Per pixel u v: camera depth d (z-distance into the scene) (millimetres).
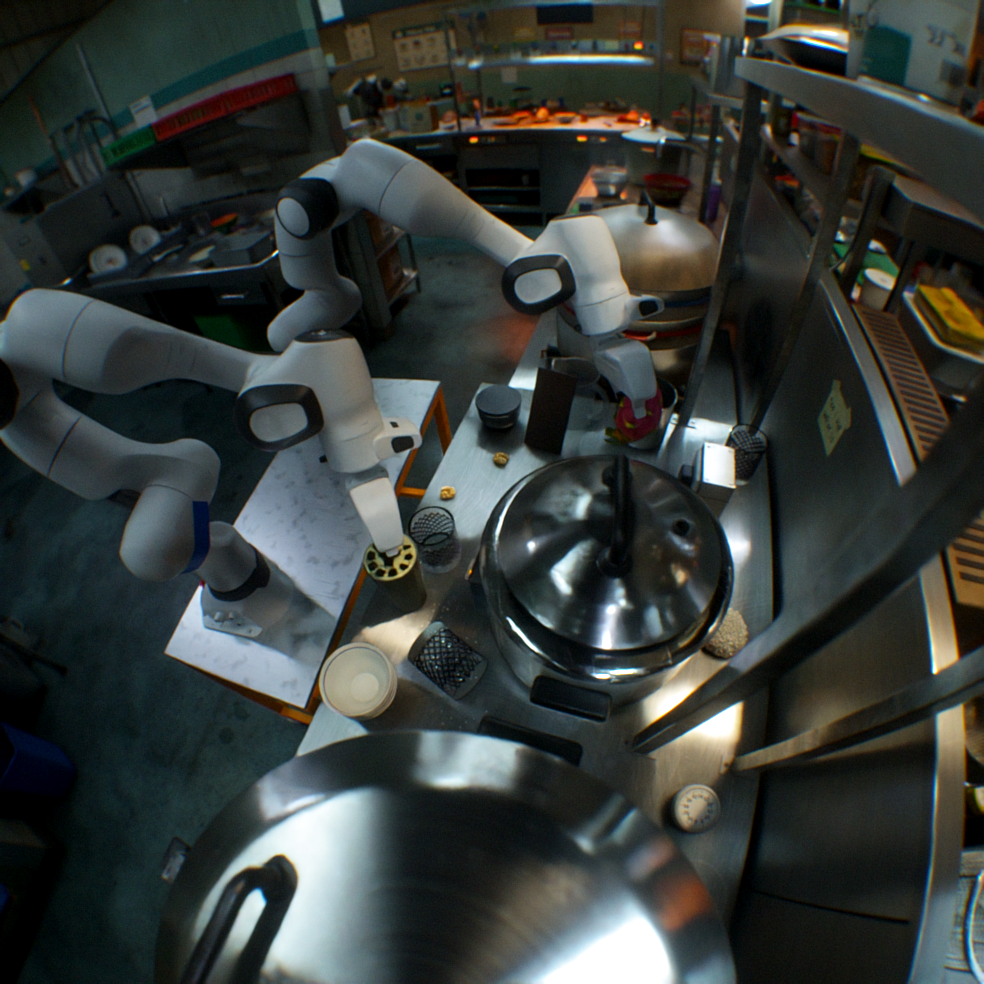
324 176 616
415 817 278
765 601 709
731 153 1606
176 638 893
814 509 634
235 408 515
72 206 2032
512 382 1432
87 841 1189
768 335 1016
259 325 2401
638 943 206
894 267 1317
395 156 579
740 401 1241
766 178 1094
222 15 1379
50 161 2287
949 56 110
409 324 2915
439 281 3260
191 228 2516
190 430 2577
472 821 273
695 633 478
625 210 1018
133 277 2146
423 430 1222
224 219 2307
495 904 235
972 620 311
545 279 606
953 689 203
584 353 1199
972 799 340
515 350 2574
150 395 2942
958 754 229
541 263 597
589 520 509
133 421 2774
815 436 671
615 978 194
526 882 243
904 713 249
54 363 410
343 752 330
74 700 1563
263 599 850
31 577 2036
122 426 2765
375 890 248
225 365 580
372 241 2607
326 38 5027
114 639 1737
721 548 537
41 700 1569
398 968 212
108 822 1241
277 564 981
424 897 243
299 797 297
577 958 206
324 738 679
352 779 304
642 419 709
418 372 2564
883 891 224
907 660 324
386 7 2661
